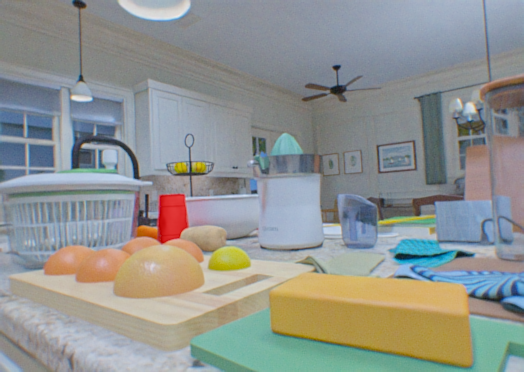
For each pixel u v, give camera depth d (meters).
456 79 5.454
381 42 4.356
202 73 4.804
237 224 0.886
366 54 4.711
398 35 4.181
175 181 4.373
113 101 3.900
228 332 0.250
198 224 0.888
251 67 4.996
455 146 5.530
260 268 0.425
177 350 0.243
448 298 0.204
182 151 4.088
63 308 0.343
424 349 0.191
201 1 3.283
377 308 0.205
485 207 0.706
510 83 0.464
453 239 0.734
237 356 0.210
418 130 5.847
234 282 0.363
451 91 5.520
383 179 6.239
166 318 0.255
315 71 5.272
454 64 5.227
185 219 0.806
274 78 5.500
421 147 5.817
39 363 0.356
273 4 3.392
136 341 0.263
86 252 0.467
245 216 0.891
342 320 0.216
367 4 3.466
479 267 0.441
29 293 0.400
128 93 3.943
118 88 3.840
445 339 0.186
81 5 3.208
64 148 3.406
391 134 6.144
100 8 3.315
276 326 0.240
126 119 3.918
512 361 0.205
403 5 3.514
